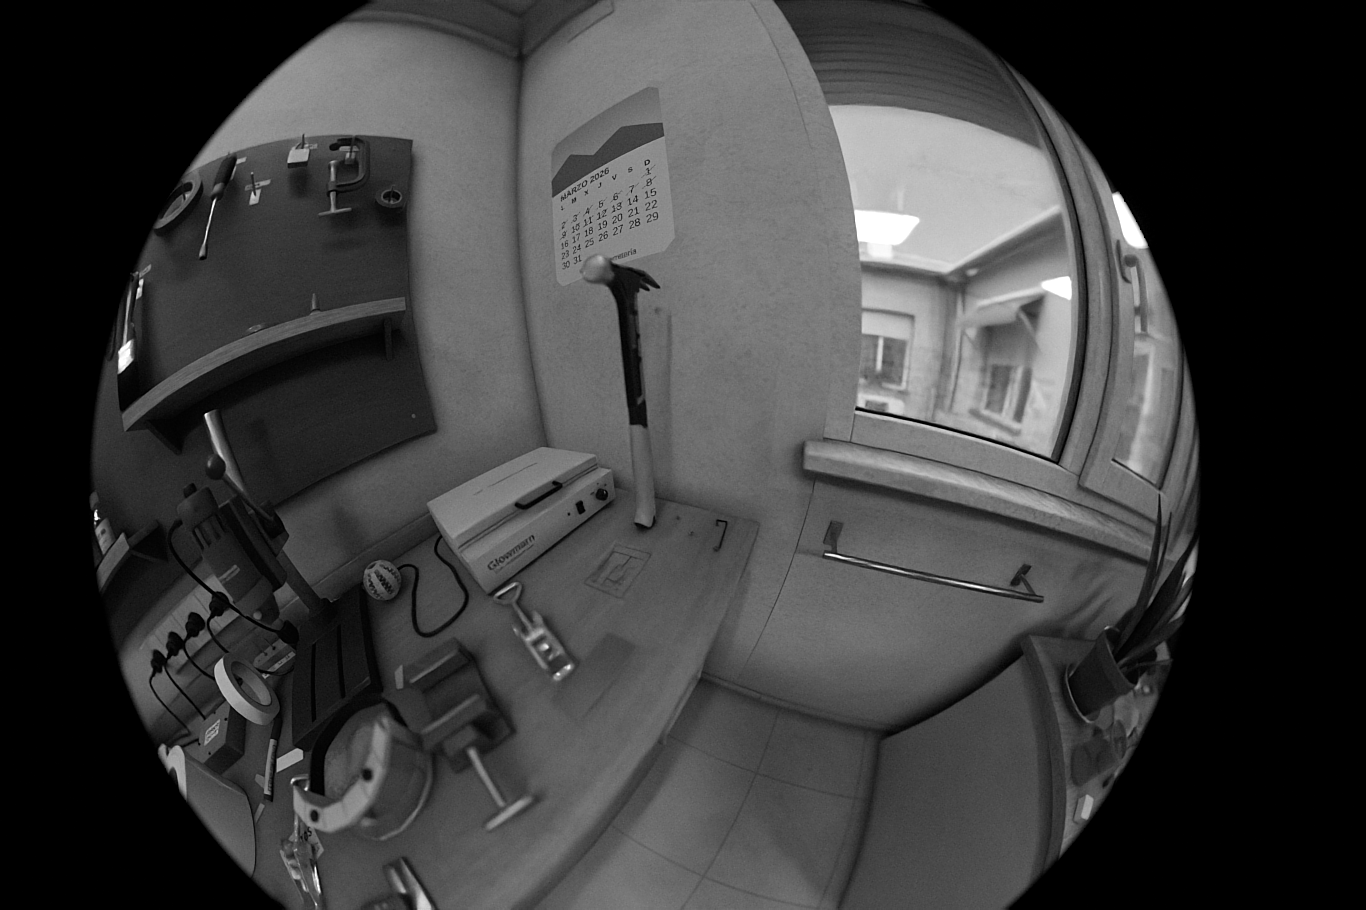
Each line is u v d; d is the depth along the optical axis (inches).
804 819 11.14
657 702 7.18
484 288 16.46
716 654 28.77
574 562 14.48
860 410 12.18
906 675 13.59
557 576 13.47
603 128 7.73
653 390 17.81
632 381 12.62
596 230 13.34
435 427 15.98
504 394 21.89
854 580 14.68
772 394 13.46
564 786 4.35
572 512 16.72
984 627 7.69
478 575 11.19
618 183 10.48
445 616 10.38
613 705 7.14
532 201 13.91
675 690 7.55
